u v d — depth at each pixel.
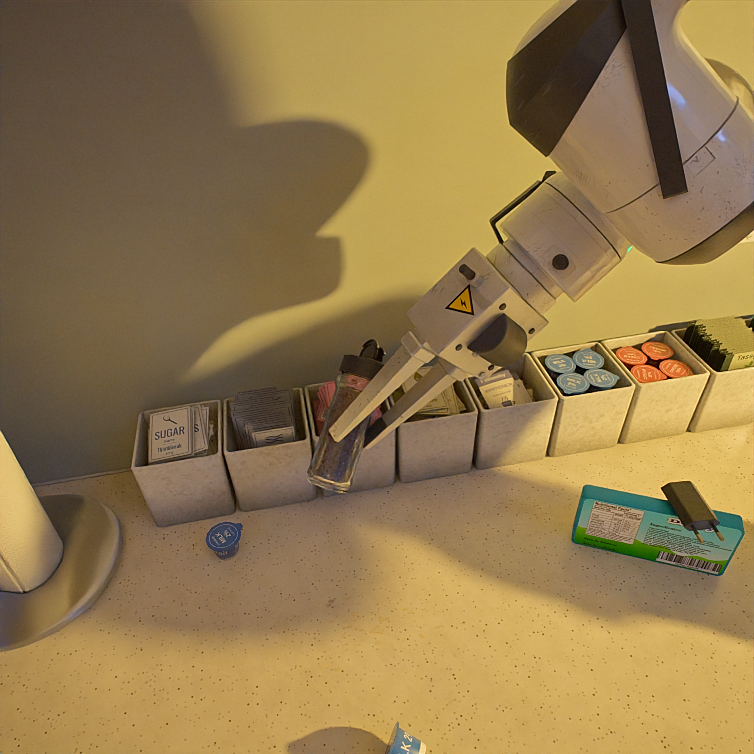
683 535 0.626
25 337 0.653
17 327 0.644
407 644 0.599
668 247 0.384
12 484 0.587
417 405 0.569
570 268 0.464
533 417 0.726
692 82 0.344
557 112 0.358
